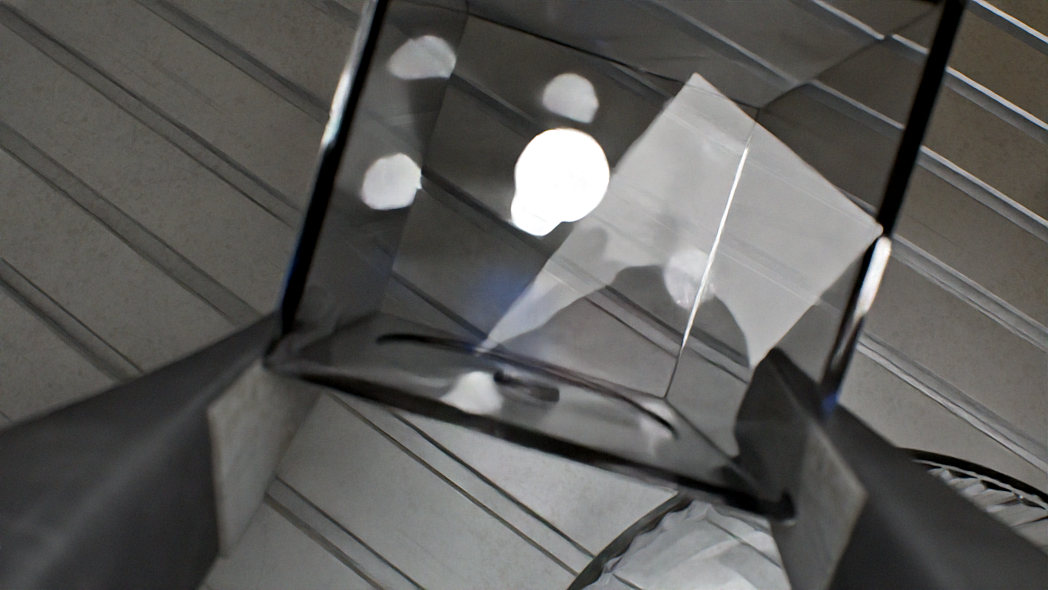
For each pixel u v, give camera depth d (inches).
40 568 2.16
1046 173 12.63
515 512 11.33
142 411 3.00
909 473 3.29
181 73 12.93
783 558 3.89
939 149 12.72
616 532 10.82
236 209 12.20
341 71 12.98
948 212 12.38
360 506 10.87
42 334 11.54
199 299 11.75
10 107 12.70
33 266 11.86
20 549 2.16
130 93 13.06
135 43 13.10
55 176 12.84
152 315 11.66
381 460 11.07
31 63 12.96
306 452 11.08
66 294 11.73
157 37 13.14
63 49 13.59
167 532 2.90
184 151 12.53
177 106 12.74
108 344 11.53
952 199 12.45
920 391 11.51
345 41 13.16
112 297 11.73
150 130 12.60
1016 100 13.04
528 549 10.73
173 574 3.00
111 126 12.61
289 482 10.95
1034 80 13.17
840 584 3.28
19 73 12.90
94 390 11.30
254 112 12.72
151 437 2.84
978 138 12.80
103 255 11.93
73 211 12.15
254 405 3.63
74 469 2.55
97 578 2.41
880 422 11.34
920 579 2.68
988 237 12.26
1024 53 13.34
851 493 3.22
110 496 2.51
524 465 11.08
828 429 3.69
